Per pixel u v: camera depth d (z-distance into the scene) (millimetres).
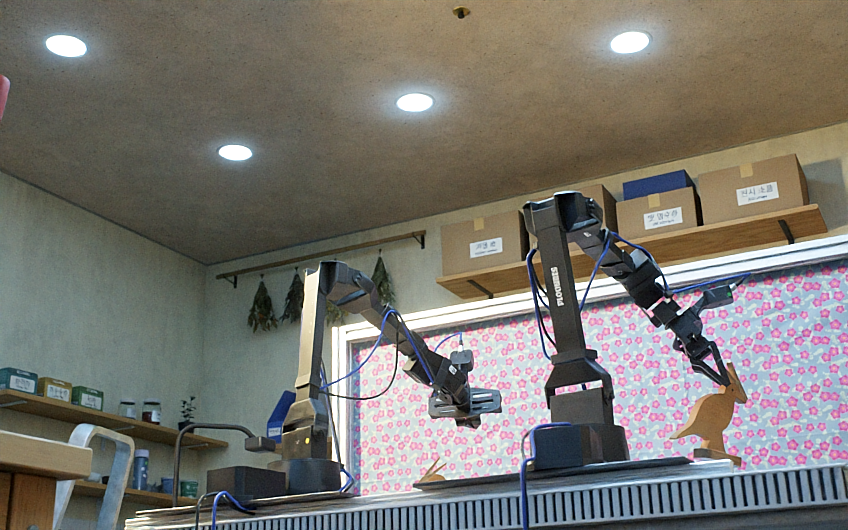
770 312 2238
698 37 3864
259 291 5620
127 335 5292
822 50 3976
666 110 4387
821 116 4478
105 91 4117
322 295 1870
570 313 1581
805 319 2201
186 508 1617
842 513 1215
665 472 1327
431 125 4455
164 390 5466
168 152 4629
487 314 2507
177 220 5356
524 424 2423
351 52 3894
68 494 3181
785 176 4268
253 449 3263
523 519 1297
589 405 1544
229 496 1566
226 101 4215
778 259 2224
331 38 3802
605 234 1735
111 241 5311
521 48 3900
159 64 3939
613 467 1329
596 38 3850
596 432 1494
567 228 1614
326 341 5439
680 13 3713
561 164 4852
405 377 2607
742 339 2249
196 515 1532
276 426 5110
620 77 4121
